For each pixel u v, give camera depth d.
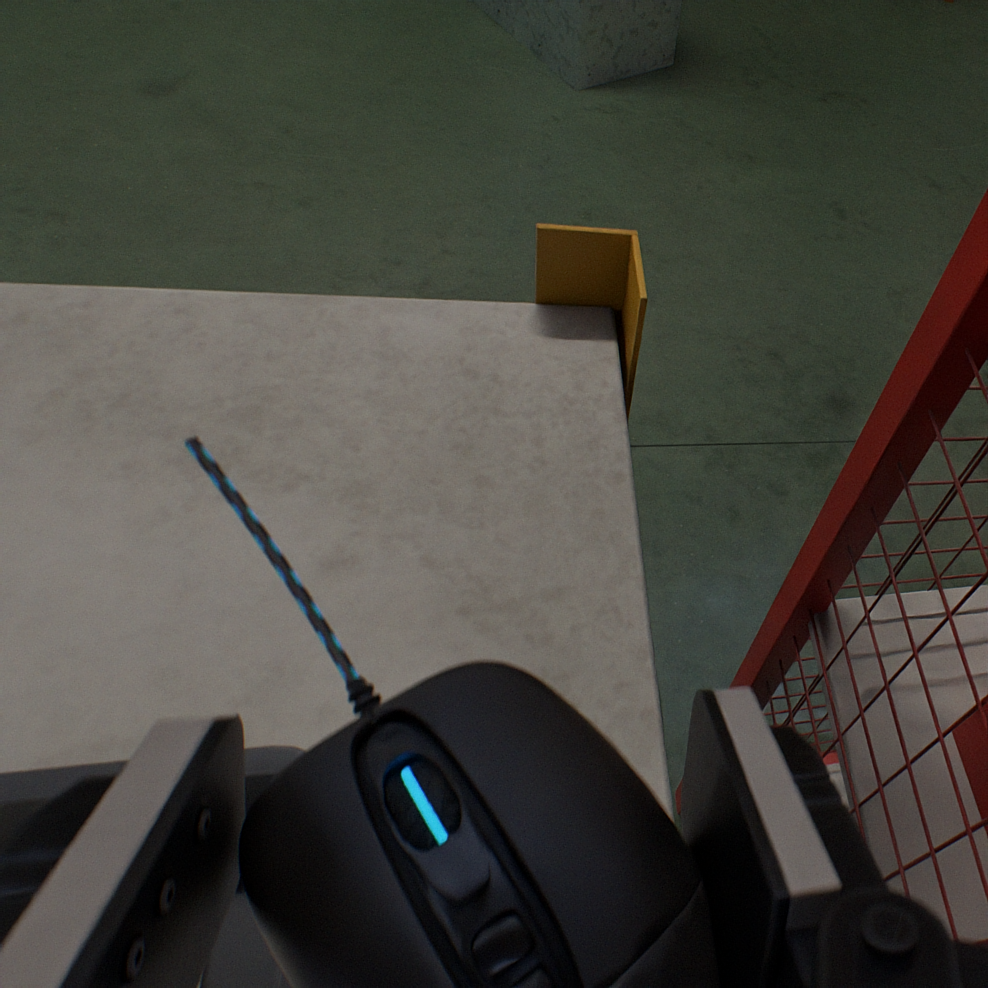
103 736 0.222
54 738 0.219
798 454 1.533
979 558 1.509
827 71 2.422
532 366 0.336
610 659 0.274
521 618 0.274
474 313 0.344
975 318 0.395
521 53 2.038
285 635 0.250
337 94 1.759
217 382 0.293
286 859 0.087
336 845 0.088
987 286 0.379
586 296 0.363
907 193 2.158
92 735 0.222
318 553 0.267
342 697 0.244
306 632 0.252
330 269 1.479
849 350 1.740
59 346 0.284
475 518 0.290
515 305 0.353
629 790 0.099
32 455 0.260
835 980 0.066
